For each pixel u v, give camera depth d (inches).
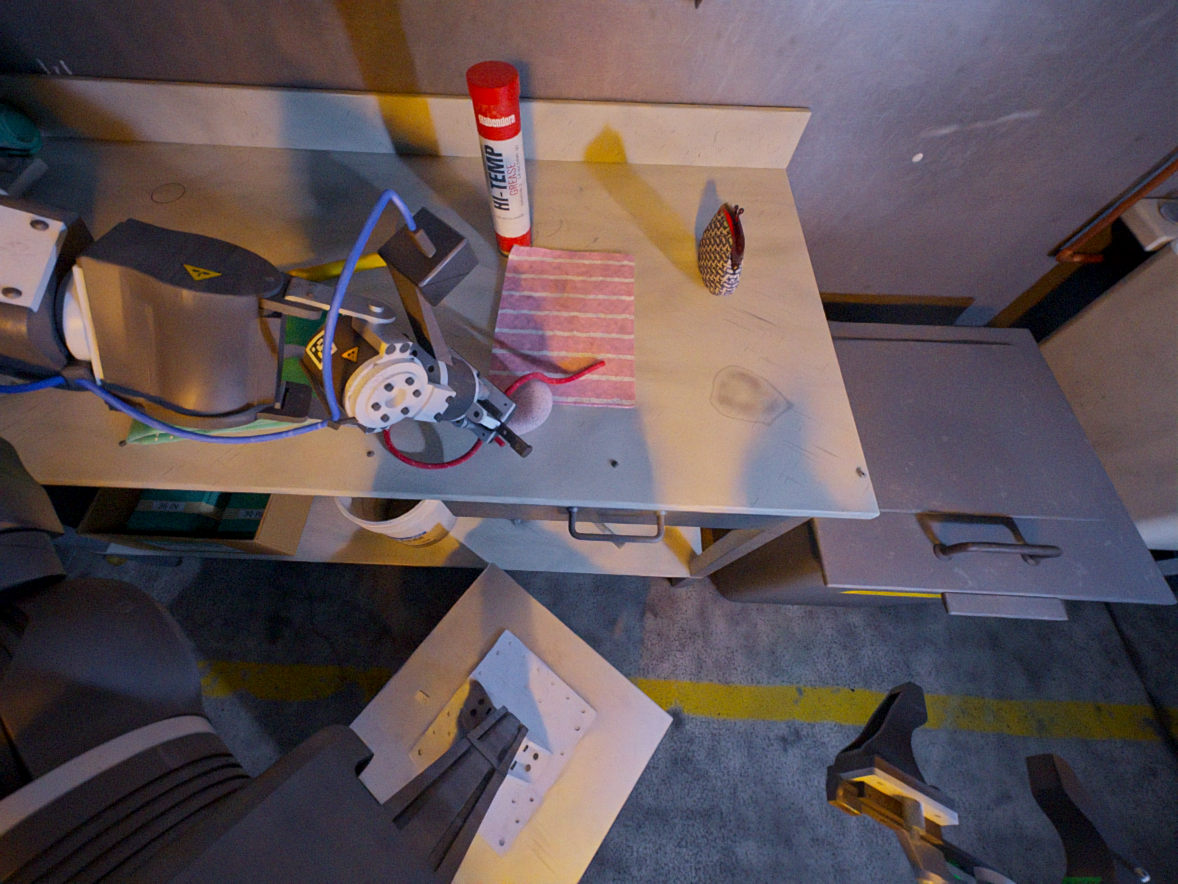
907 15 23.96
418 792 12.25
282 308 9.14
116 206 28.05
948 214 34.17
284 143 30.64
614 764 29.39
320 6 24.58
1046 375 34.13
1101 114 27.88
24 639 6.47
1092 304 34.70
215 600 51.01
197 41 26.29
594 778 29.04
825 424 21.81
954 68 25.97
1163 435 30.17
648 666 48.57
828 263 38.68
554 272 25.92
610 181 29.97
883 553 27.87
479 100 19.02
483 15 24.58
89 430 21.09
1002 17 23.94
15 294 7.19
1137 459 31.55
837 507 19.91
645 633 50.05
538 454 20.86
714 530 54.06
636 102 28.06
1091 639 50.55
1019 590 27.01
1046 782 10.42
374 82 27.70
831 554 27.79
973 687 48.20
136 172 29.56
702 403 22.25
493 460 20.69
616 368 22.91
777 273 26.35
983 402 32.60
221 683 47.35
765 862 41.53
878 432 31.36
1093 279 39.29
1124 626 51.23
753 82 26.88
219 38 26.10
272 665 48.15
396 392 11.34
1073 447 31.40
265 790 6.48
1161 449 30.26
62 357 8.34
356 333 10.51
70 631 6.78
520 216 24.22
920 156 30.31
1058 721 46.96
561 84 27.35
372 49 26.20
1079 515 28.85
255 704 46.54
